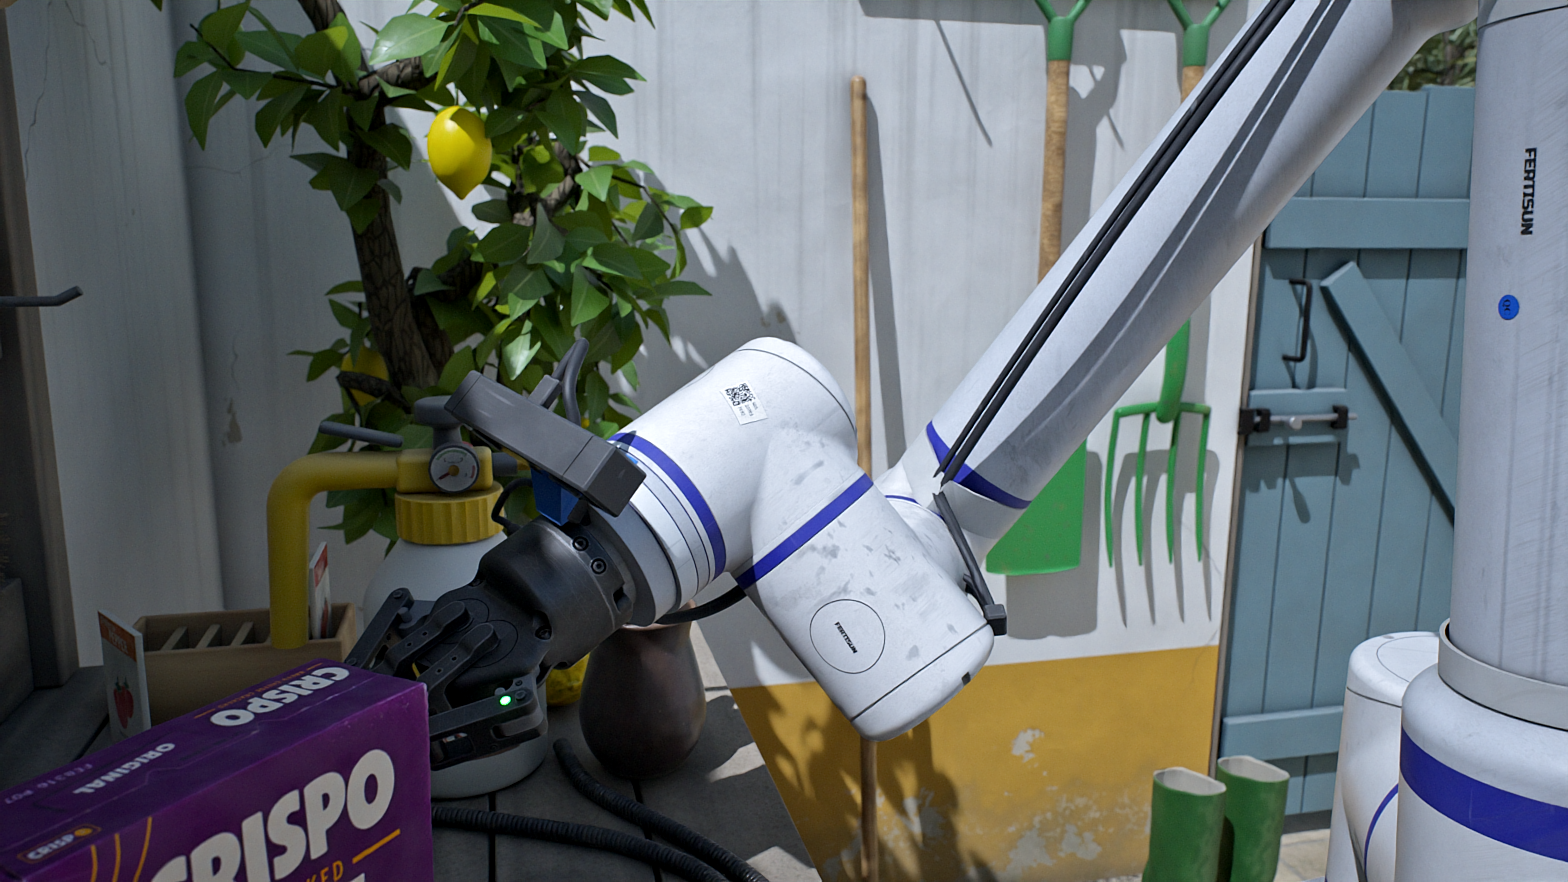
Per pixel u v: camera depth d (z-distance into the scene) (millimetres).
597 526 606
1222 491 2121
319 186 1190
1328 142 660
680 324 1826
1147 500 2087
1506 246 518
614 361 1292
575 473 532
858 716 652
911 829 2100
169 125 1546
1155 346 709
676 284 1264
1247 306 2061
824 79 1807
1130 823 2212
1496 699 542
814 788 2037
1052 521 1994
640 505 599
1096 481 2055
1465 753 543
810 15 1784
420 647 576
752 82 1782
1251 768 1954
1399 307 2182
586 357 1235
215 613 984
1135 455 2064
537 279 1135
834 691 655
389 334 1297
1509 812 527
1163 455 2078
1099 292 694
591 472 528
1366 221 2102
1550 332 504
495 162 1441
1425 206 2126
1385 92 2089
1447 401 2248
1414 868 584
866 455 1838
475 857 726
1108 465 2014
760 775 834
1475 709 552
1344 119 654
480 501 790
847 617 633
